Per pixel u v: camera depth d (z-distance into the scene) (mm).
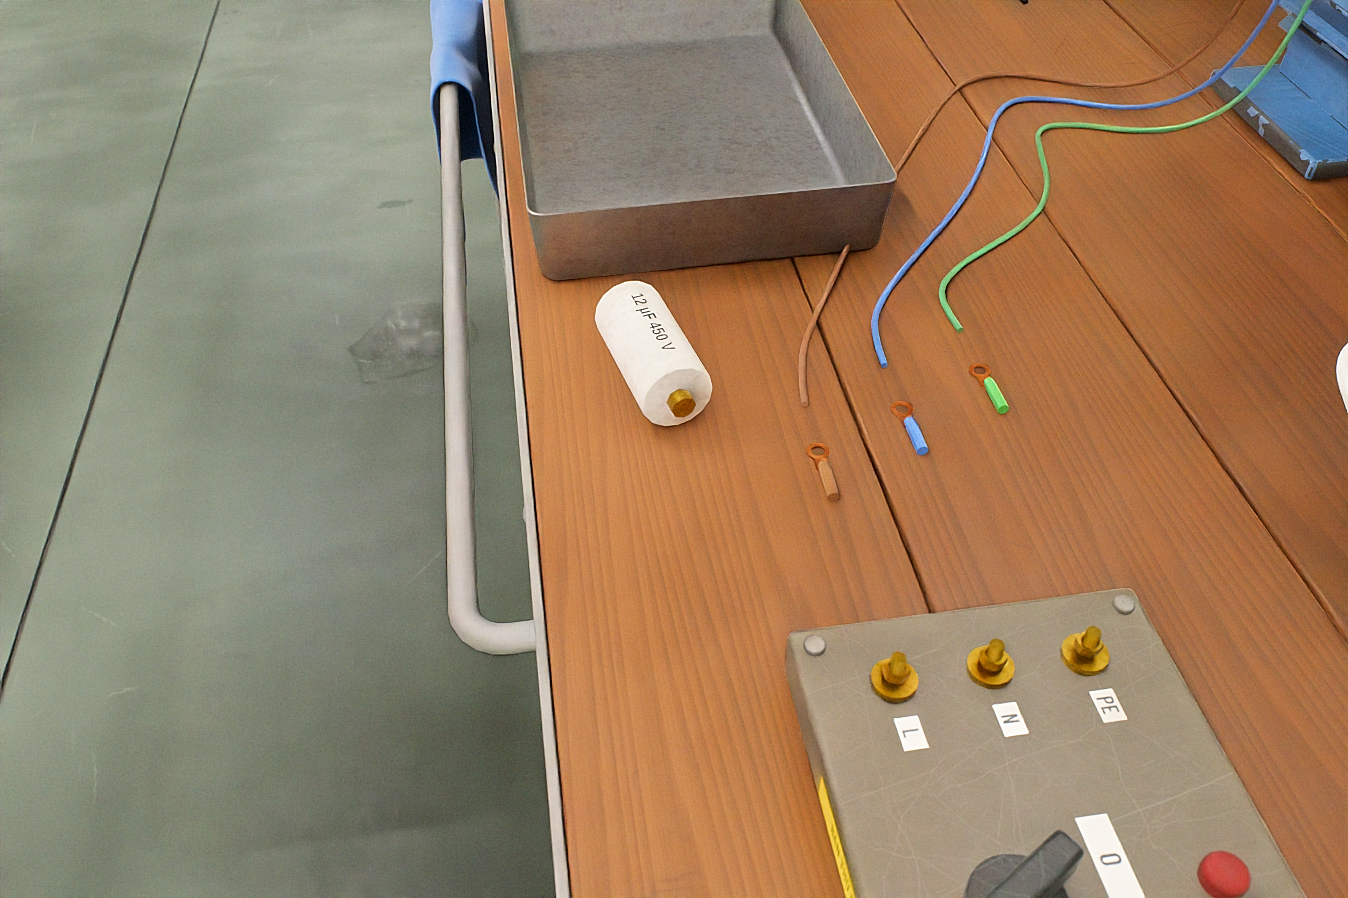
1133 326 565
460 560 543
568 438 514
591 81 758
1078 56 775
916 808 357
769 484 492
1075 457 501
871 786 363
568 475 498
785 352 555
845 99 657
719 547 467
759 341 562
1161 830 351
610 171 676
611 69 770
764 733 405
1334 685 415
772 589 451
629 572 458
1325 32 667
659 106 732
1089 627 387
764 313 578
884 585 451
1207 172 666
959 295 586
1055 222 633
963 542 467
